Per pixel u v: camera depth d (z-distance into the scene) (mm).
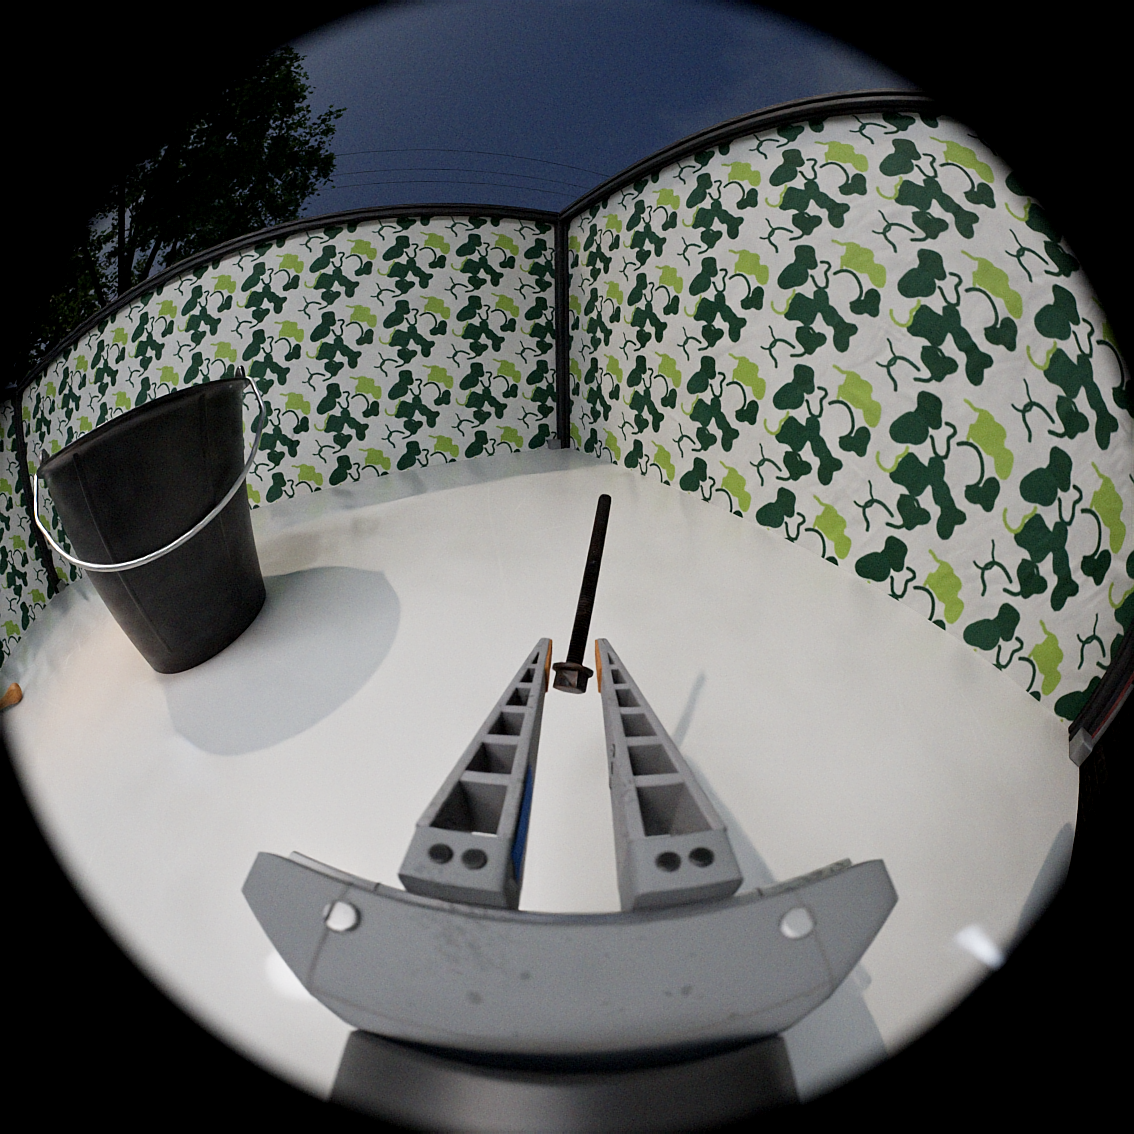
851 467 367
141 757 125
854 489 371
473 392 866
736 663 279
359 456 796
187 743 161
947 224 101
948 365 201
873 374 296
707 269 449
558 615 345
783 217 290
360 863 133
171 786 121
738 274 405
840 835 134
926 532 288
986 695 178
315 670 265
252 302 475
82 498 96
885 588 354
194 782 136
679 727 228
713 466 592
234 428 256
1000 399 154
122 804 76
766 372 439
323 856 130
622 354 718
